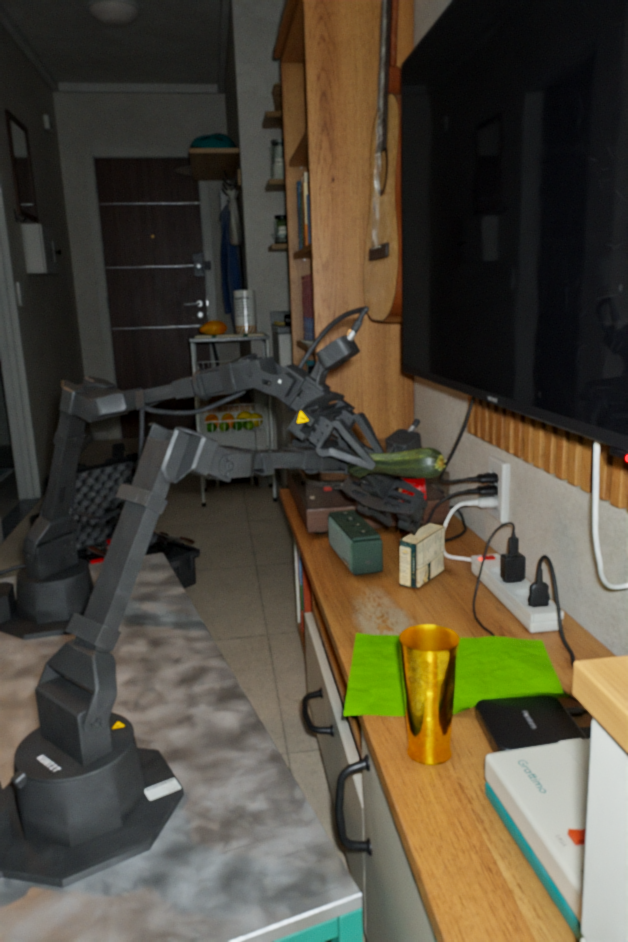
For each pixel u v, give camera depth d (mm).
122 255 5383
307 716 1318
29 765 746
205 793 817
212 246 5449
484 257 976
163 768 849
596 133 683
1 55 3806
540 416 839
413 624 1138
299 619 2045
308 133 1823
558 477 1133
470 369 1057
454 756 811
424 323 1271
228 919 651
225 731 932
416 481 1488
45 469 4116
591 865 428
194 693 1025
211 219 5416
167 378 5629
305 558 1444
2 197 3625
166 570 1500
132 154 5230
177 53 4535
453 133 1066
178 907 666
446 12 1065
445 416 1757
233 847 735
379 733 858
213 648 1155
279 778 837
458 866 657
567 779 690
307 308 2341
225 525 3384
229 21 3893
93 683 739
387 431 2026
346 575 1347
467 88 1000
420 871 653
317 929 663
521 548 1356
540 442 1189
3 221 3645
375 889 955
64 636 1216
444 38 1080
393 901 841
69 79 4992
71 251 5324
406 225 1345
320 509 1544
